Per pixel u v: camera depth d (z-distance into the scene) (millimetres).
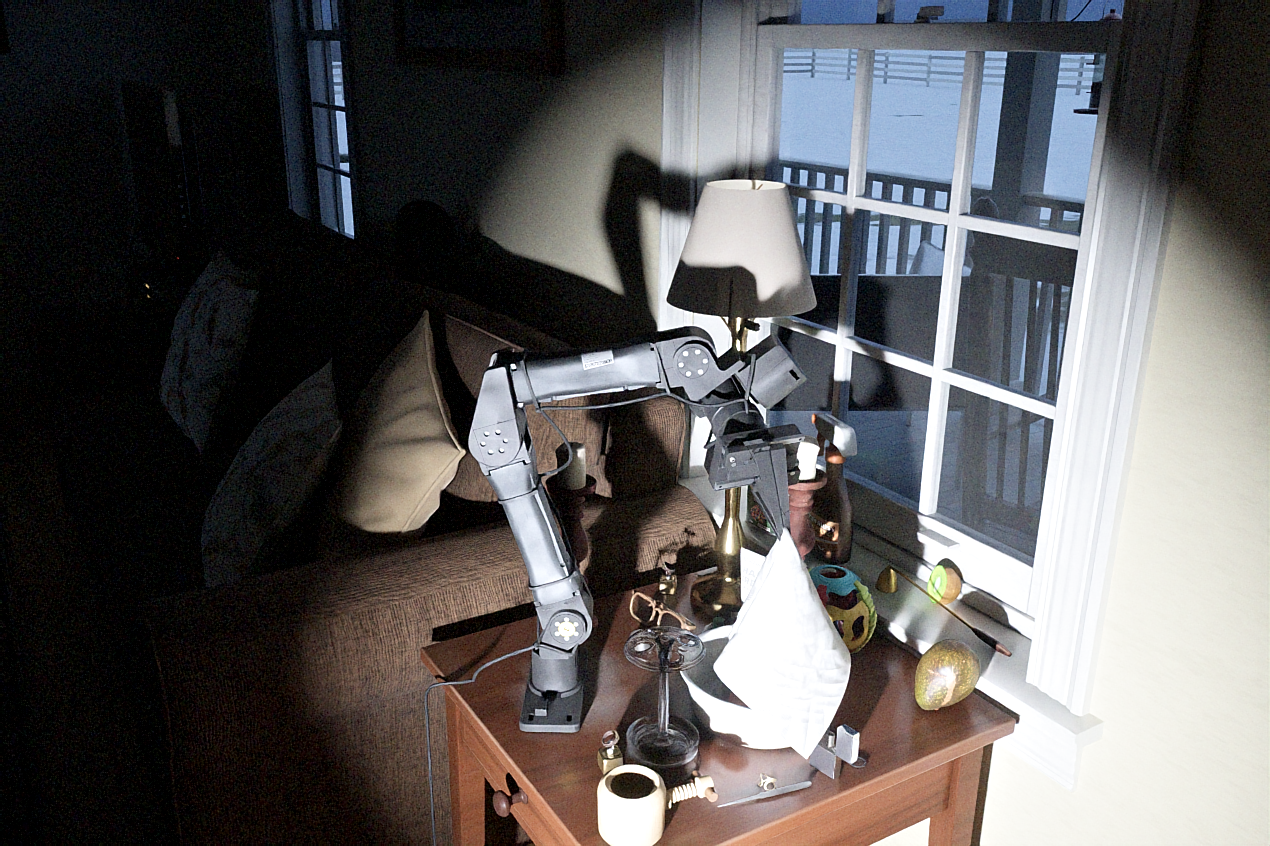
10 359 4563
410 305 2274
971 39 1444
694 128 1858
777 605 1217
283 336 2774
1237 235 1098
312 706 1569
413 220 2667
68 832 2073
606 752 1298
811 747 1274
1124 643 1291
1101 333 1238
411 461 1756
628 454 1882
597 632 1605
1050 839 1438
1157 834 1294
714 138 1877
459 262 2489
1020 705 1375
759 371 1287
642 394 1925
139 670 1817
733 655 1222
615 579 1784
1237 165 1087
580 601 1386
